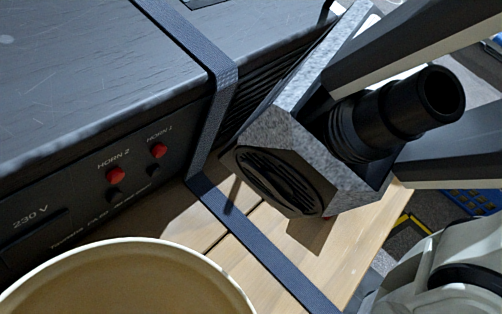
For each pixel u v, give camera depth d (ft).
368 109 0.266
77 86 0.691
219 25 0.988
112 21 0.842
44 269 0.614
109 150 0.722
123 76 0.749
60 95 0.665
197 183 1.223
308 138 0.324
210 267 0.721
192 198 1.192
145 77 0.769
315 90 0.333
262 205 1.274
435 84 0.247
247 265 1.117
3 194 0.579
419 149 0.318
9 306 0.589
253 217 1.231
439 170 0.285
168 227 1.101
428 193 5.436
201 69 0.849
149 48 0.830
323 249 1.252
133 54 0.799
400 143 0.266
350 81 0.284
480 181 0.263
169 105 0.792
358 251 1.300
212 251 1.104
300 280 1.140
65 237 0.857
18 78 0.655
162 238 1.074
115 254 0.706
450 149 0.283
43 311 0.698
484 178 0.258
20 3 0.772
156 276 0.806
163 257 0.740
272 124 0.345
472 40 0.193
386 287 2.694
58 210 0.739
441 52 0.210
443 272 1.846
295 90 0.334
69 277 0.692
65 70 0.704
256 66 1.021
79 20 0.804
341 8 1.333
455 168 0.271
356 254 1.289
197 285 0.788
